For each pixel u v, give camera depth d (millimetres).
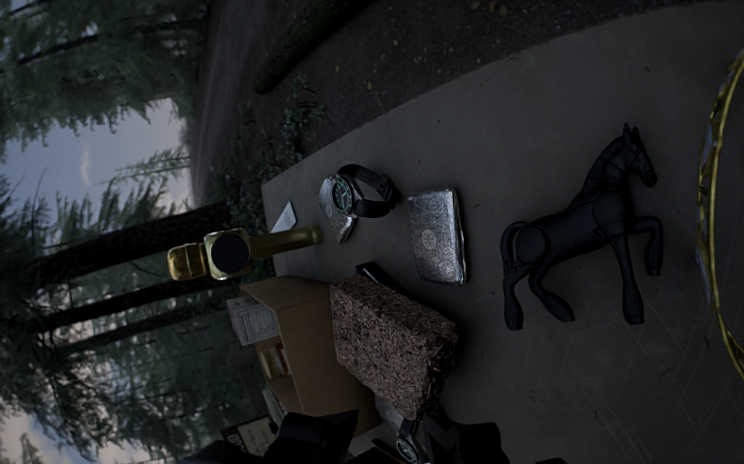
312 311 432
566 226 152
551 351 200
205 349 17229
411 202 294
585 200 141
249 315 558
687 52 71
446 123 254
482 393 271
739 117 53
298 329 419
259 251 472
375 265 395
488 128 218
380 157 348
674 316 111
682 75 80
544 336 205
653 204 120
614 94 126
